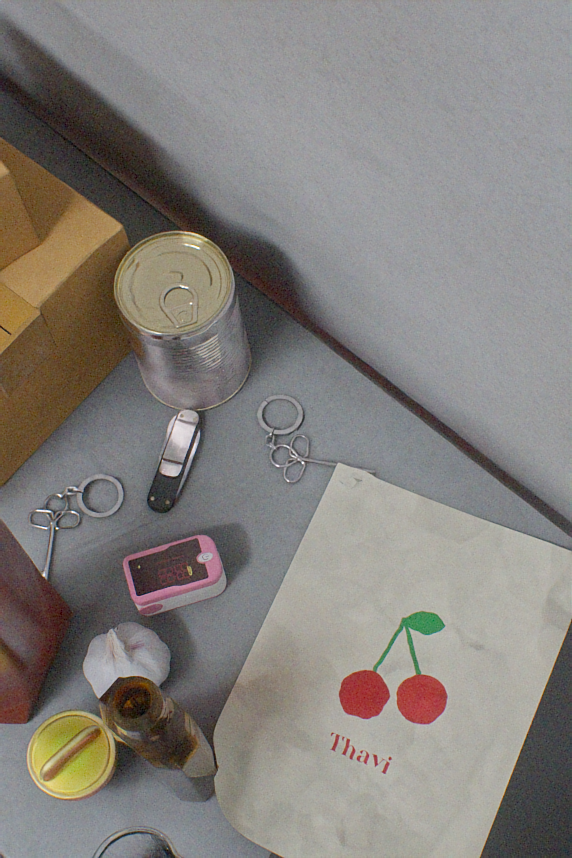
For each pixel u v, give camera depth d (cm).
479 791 86.3
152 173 103.3
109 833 87.5
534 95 61.1
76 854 87.2
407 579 92.2
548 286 72.8
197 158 94.7
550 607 90.4
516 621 90.2
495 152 66.9
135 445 97.5
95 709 90.6
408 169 74.4
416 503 94.2
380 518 94.0
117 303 89.2
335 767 87.6
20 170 91.3
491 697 88.5
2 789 89.0
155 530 95.0
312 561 93.2
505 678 88.9
